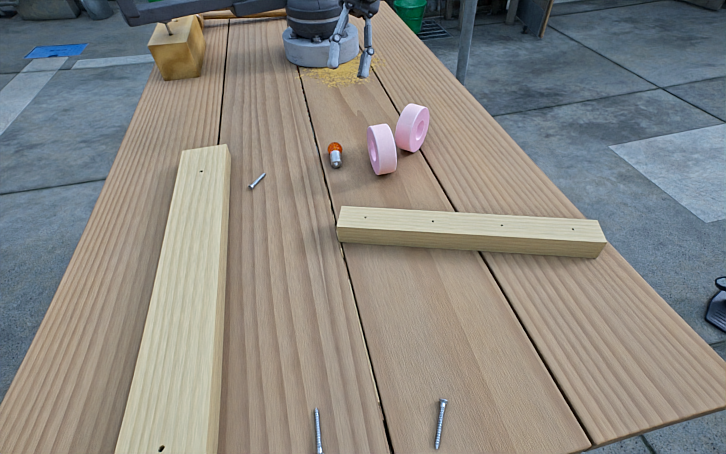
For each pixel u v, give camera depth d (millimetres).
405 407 308
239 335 355
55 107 2213
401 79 742
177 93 714
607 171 1714
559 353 338
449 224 417
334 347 346
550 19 3199
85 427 303
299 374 328
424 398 312
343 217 428
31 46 2869
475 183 510
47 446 295
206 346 323
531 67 2525
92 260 424
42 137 1984
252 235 448
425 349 343
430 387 319
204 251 400
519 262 413
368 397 314
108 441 295
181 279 374
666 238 1421
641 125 1985
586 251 408
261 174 531
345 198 492
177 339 328
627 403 308
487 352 340
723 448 942
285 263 417
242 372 330
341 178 522
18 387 327
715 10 3194
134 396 295
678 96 2195
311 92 708
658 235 1432
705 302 1225
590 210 1534
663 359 334
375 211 434
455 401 310
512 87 2322
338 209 477
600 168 1731
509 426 297
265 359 338
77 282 403
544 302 376
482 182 511
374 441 290
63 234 1484
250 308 376
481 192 497
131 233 453
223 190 472
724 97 2169
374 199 490
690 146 1840
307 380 324
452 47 2799
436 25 3195
